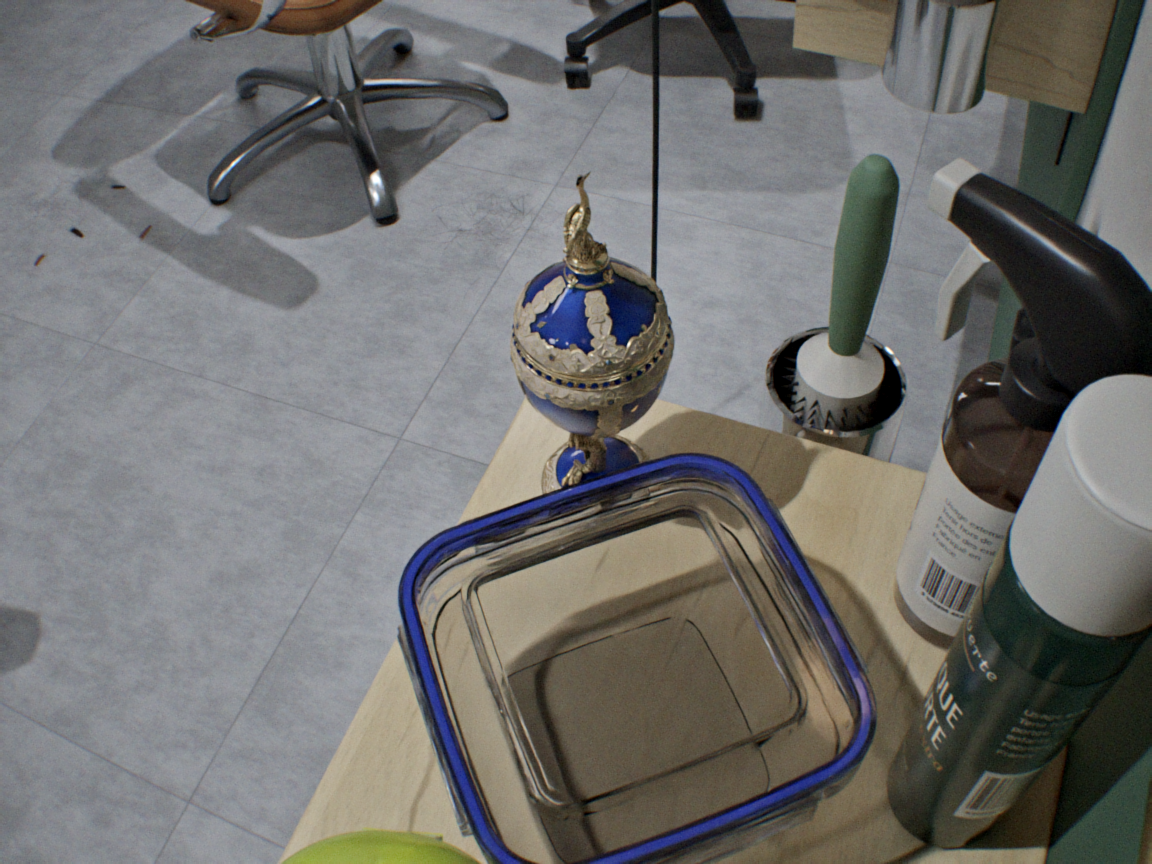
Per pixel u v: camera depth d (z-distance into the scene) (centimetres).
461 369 169.3
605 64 218.6
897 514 52.1
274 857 123.4
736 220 187.0
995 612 30.3
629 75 215.7
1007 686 31.1
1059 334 34.2
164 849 124.1
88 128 218.4
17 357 177.3
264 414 165.9
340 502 155.0
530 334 43.8
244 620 143.8
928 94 91.1
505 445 56.0
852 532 51.6
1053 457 26.0
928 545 43.7
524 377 45.2
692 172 195.6
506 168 199.1
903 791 41.0
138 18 246.5
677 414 56.6
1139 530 23.9
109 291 185.7
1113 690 40.0
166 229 195.0
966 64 88.2
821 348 58.3
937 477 41.5
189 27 240.9
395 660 48.8
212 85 224.1
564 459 53.7
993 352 146.8
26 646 142.3
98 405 169.2
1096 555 25.3
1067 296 33.1
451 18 233.5
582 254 41.9
